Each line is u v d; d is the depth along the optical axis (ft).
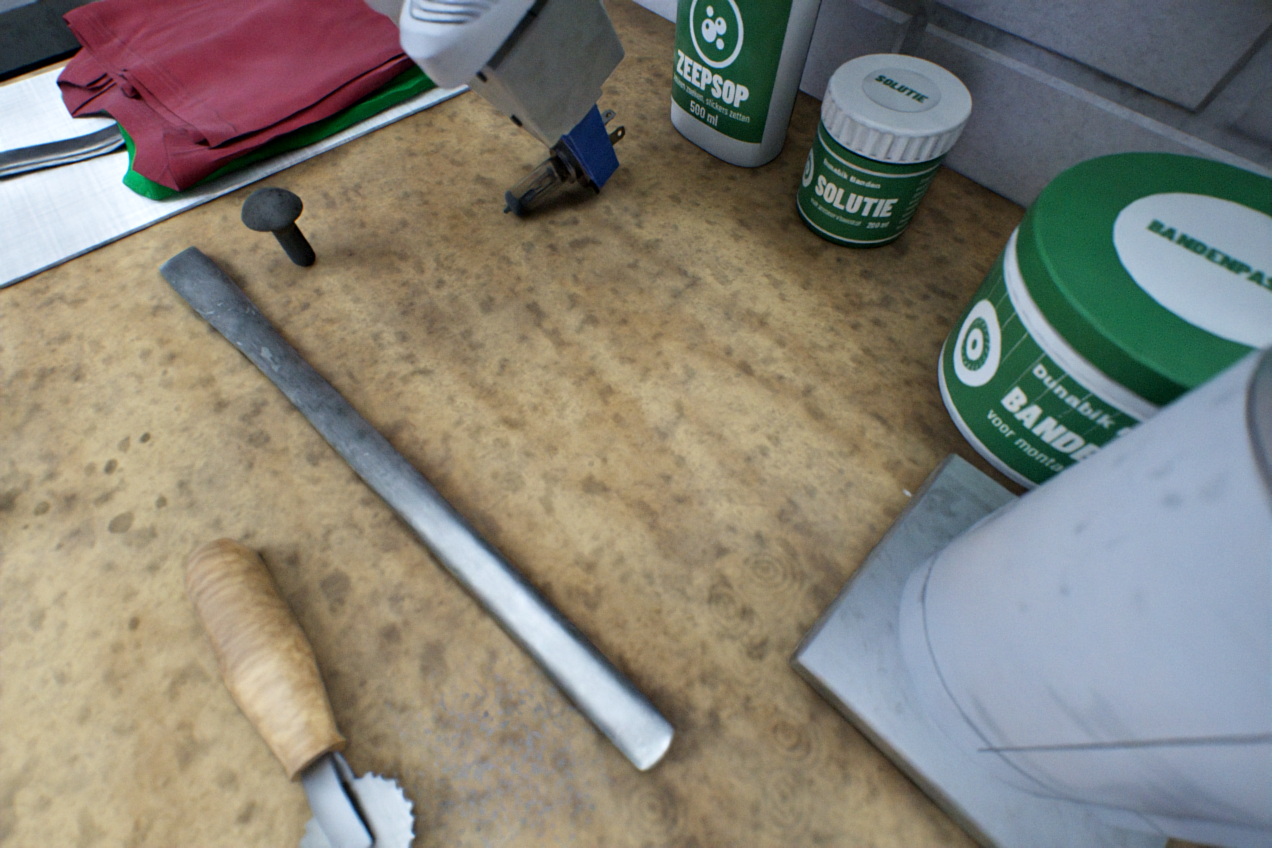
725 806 0.659
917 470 0.878
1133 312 0.639
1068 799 0.565
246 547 0.761
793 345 1.000
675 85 1.232
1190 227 0.708
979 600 0.540
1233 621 0.315
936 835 0.646
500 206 1.180
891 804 0.661
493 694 0.717
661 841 0.642
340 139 1.277
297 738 0.632
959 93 0.954
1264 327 0.627
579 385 0.955
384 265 1.093
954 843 0.642
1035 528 0.485
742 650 0.745
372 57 1.281
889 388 0.955
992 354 0.792
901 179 0.978
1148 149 0.992
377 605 0.772
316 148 1.260
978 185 1.221
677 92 1.234
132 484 0.860
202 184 1.197
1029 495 0.545
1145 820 0.543
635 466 0.879
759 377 0.965
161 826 0.647
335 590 0.782
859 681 0.674
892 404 0.939
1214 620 0.324
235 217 1.160
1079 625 0.419
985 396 0.825
